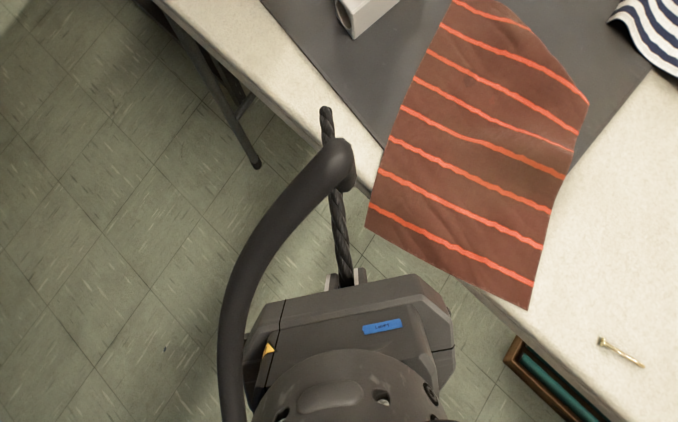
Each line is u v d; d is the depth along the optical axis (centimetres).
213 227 121.2
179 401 110.2
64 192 127.8
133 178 127.1
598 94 41.5
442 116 42.1
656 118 40.8
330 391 12.9
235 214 121.7
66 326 117.5
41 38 142.7
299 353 19.0
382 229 41.7
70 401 112.4
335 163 8.3
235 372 11.4
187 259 119.5
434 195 40.1
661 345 35.9
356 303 21.3
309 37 45.8
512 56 42.1
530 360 103.1
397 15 45.5
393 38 44.9
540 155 38.4
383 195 41.2
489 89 42.3
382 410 12.6
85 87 136.4
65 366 114.8
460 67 43.3
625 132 40.7
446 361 21.7
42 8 145.8
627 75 41.7
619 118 41.1
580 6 44.0
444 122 41.9
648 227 38.3
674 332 36.0
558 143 39.5
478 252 38.5
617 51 42.4
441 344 21.4
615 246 38.2
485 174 40.0
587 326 36.7
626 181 39.5
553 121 40.9
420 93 42.9
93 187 127.4
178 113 131.3
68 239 123.9
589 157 40.4
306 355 18.7
